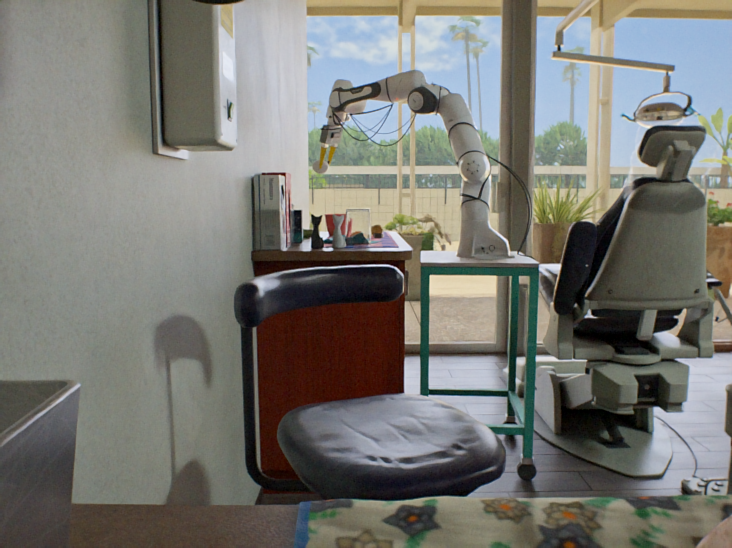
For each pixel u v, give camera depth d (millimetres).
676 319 2279
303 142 3511
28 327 627
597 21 6175
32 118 634
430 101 2196
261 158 2078
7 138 589
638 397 2161
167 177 1082
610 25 6117
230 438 1578
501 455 966
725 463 2254
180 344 1156
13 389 141
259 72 2037
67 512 140
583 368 3053
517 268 2051
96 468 785
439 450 966
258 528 213
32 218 636
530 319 2066
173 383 1111
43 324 657
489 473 923
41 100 652
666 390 2113
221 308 1491
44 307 660
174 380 1117
